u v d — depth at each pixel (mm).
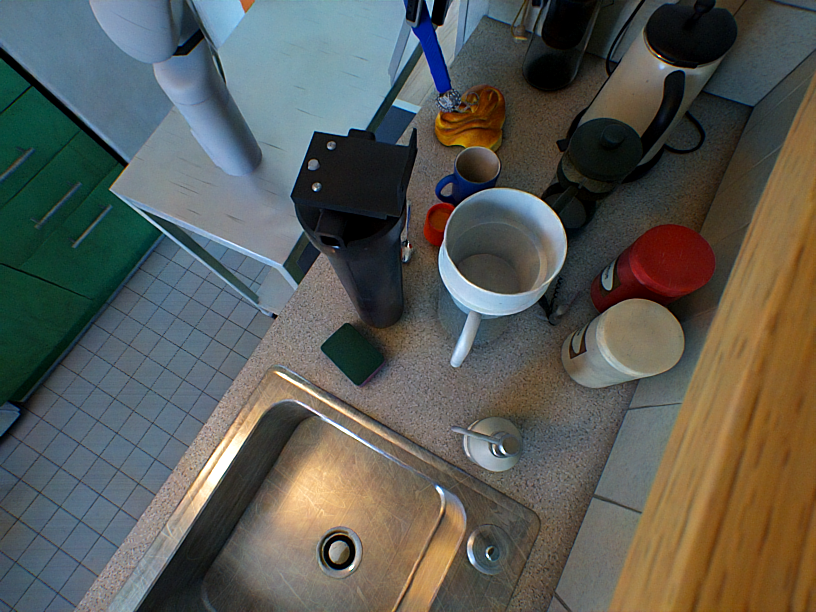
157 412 1525
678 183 717
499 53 822
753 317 94
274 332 660
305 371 639
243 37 877
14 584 1373
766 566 76
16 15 984
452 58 2000
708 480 82
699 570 76
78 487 1455
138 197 763
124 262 1575
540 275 457
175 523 576
